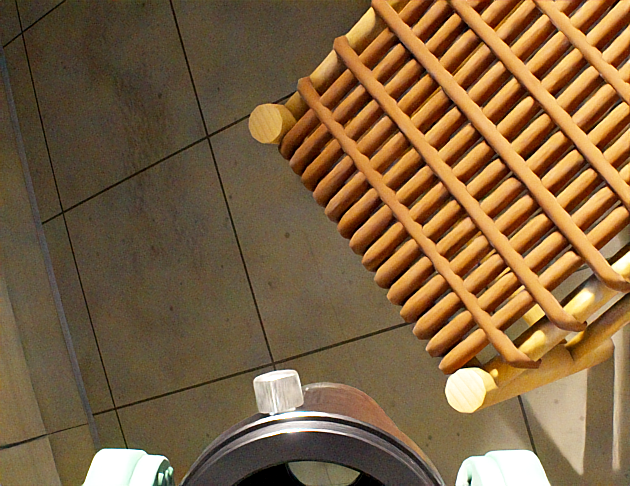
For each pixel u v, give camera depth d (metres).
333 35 1.127
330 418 0.124
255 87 1.198
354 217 0.670
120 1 1.329
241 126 1.214
